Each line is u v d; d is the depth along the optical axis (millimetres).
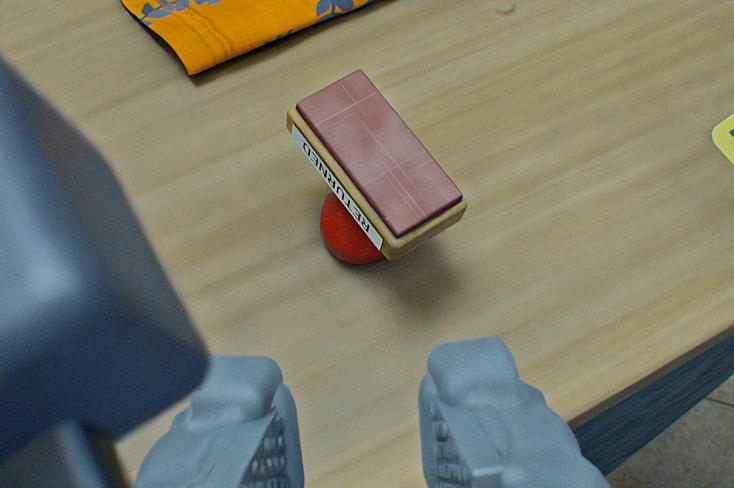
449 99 423
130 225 83
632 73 438
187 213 392
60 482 76
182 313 82
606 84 434
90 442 77
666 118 431
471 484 183
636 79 437
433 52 431
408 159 339
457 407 204
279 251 390
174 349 77
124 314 69
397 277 391
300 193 400
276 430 209
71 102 405
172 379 79
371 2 438
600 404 386
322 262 390
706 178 422
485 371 205
